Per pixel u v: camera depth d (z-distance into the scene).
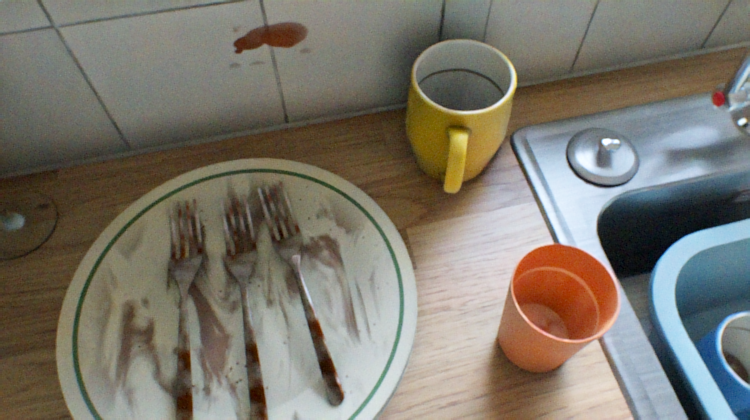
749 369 0.605
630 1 0.542
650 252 0.652
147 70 0.479
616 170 0.536
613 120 0.577
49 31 0.428
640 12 0.558
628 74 0.615
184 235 0.485
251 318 0.436
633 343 0.456
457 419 0.427
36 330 0.462
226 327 0.445
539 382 0.442
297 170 0.504
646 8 0.555
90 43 0.445
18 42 0.430
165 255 0.476
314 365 0.429
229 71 0.500
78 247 0.502
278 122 0.568
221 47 0.476
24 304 0.474
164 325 0.445
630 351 0.453
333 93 0.552
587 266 0.403
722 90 0.521
